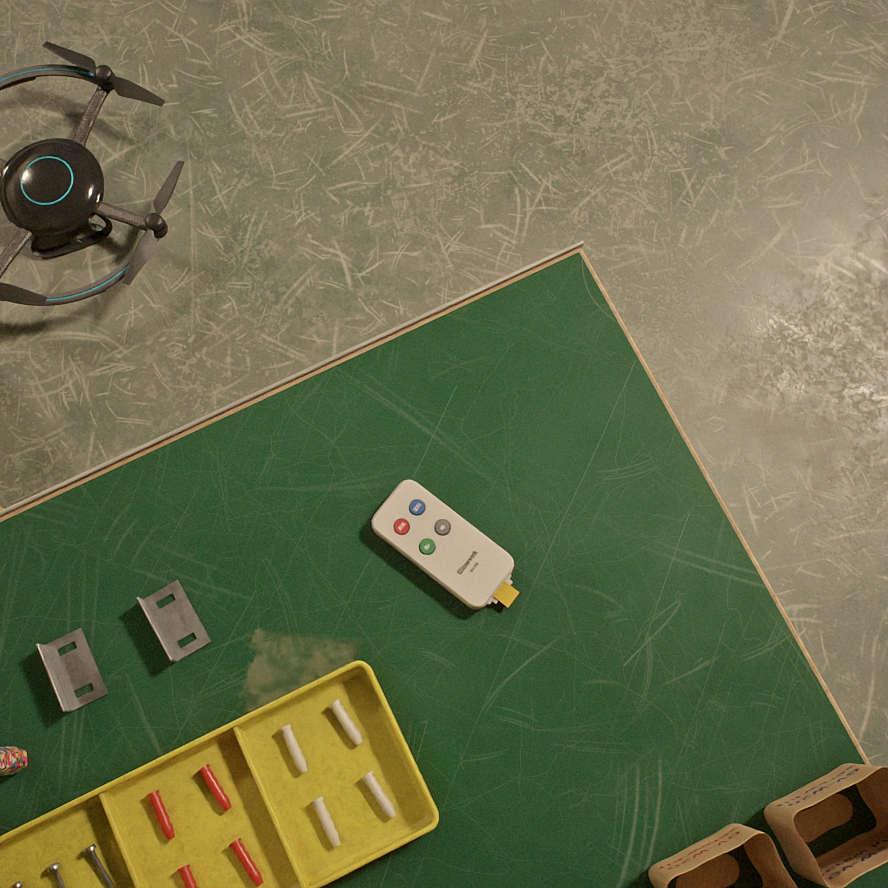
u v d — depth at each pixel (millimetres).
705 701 700
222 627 714
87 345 1583
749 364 1565
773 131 1648
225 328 1587
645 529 725
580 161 1640
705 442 1540
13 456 1547
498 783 690
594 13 1697
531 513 729
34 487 1537
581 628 711
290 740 687
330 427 744
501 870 678
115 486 736
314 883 664
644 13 1696
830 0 1697
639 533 725
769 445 1538
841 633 1478
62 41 1697
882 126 1647
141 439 1551
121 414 1559
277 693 704
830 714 697
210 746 693
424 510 729
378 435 742
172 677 707
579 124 1654
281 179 1639
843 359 1565
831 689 1461
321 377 752
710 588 716
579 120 1656
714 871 676
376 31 1694
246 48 1690
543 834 683
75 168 1577
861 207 1618
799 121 1651
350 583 720
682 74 1671
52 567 724
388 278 1601
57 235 1623
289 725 690
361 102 1667
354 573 721
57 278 1607
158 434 1552
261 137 1655
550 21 1695
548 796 688
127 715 702
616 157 1641
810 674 703
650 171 1635
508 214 1622
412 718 699
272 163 1645
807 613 1484
